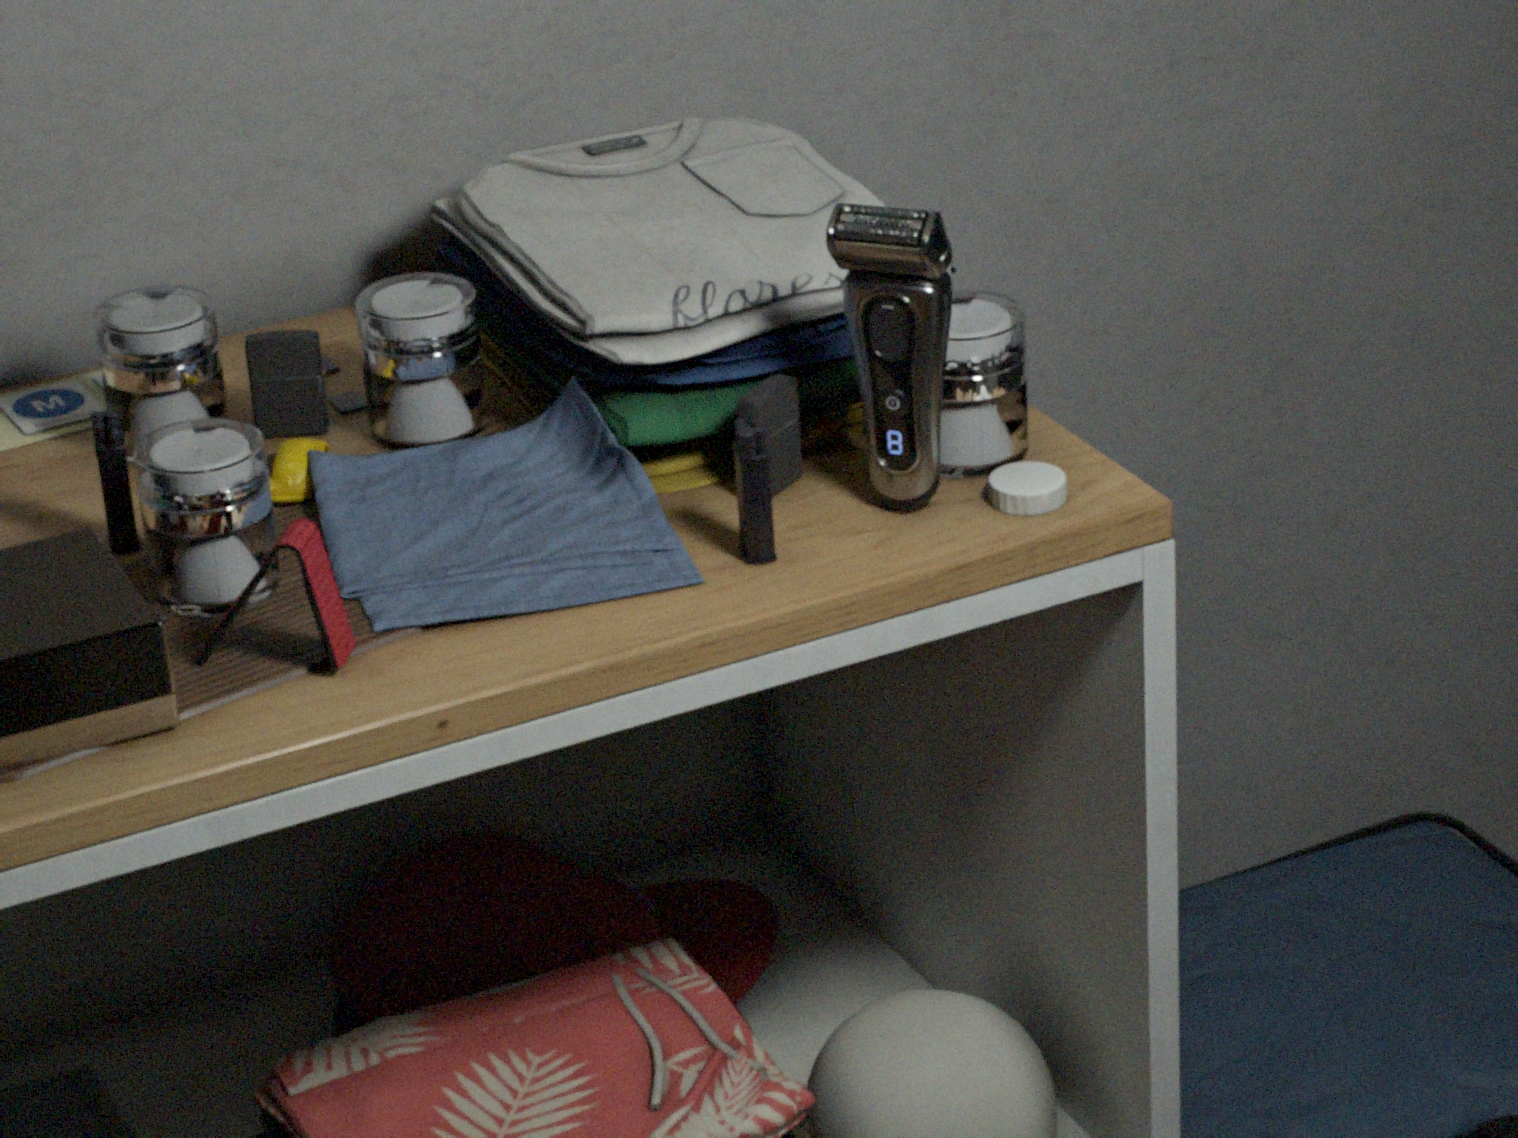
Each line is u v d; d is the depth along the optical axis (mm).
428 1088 2111
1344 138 2548
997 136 2427
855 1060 2160
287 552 1969
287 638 1887
